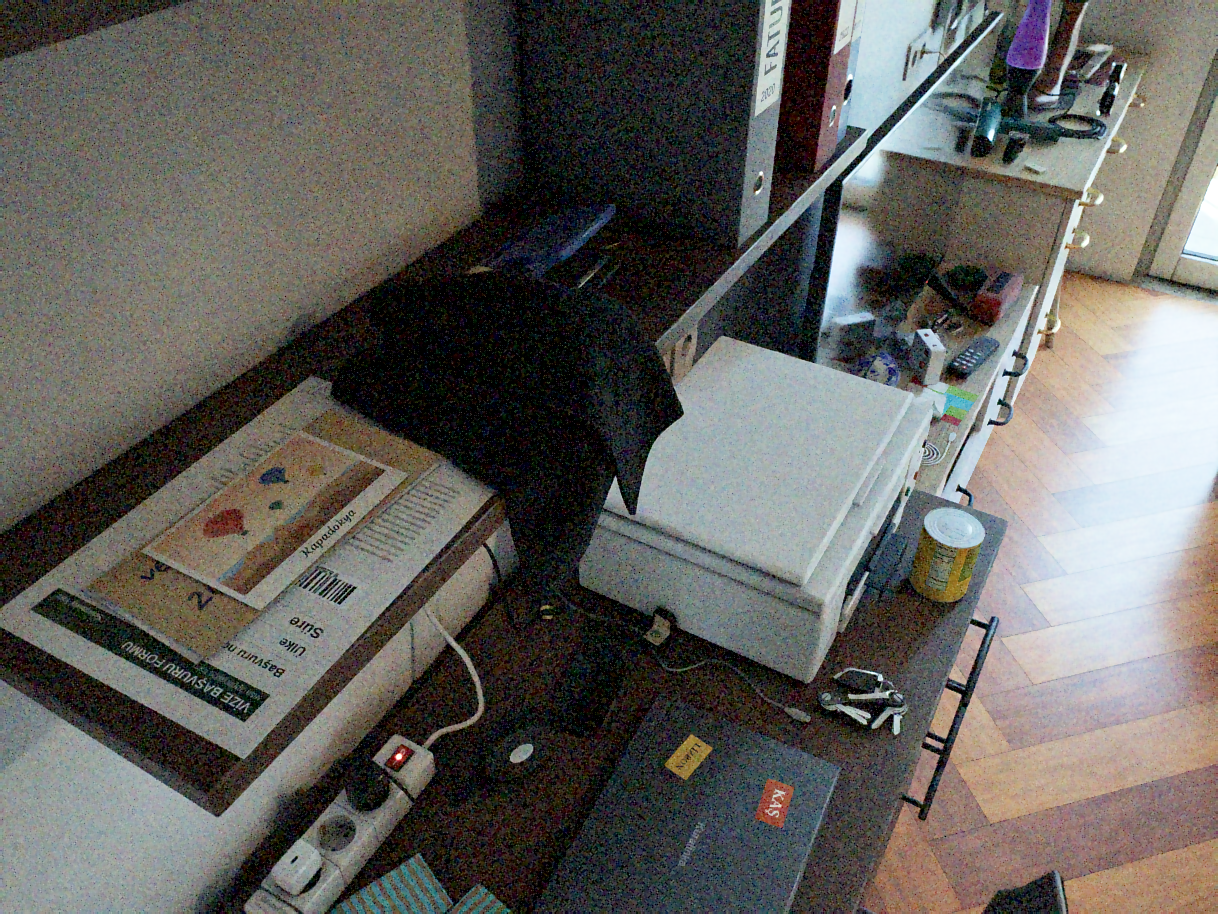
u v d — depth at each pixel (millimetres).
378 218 915
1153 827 1904
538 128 1045
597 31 948
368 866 1045
